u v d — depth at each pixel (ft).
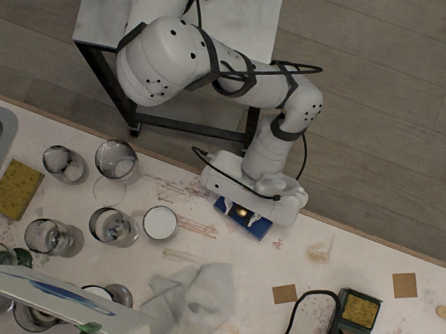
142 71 2.584
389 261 4.257
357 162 7.302
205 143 7.348
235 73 2.694
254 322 4.195
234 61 2.859
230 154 3.931
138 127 7.086
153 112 7.414
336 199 7.230
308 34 7.566
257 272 4.250
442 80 7.461
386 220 7.187
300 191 3.788
